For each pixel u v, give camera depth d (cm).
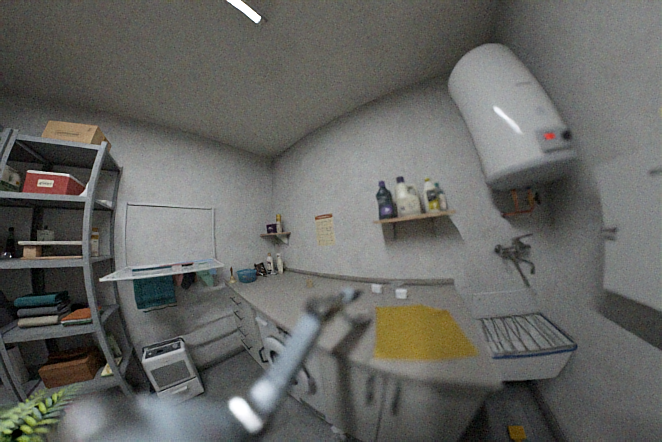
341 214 117.3
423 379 20.0
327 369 41.8
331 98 97.3
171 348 48.7
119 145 45.6
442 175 71.3
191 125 90.0
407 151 84.8
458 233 65.2
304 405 53.7
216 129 106.8
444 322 37.5
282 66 64.1
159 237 75.0
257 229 158.5
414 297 63.3
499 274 46.8
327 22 38.7
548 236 27.8
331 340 43.2
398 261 87.9
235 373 76.3
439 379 17.7
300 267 145.9
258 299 81.5
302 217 145.5
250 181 157.6
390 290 78.6
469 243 60.6
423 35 38.0
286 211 162.3
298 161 152.9
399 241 88.3
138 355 35.0
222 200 127.2
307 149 144.8
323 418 43.5
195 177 104.8
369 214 102.4
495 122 29.4
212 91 67.3
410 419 18.9
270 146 156.9
